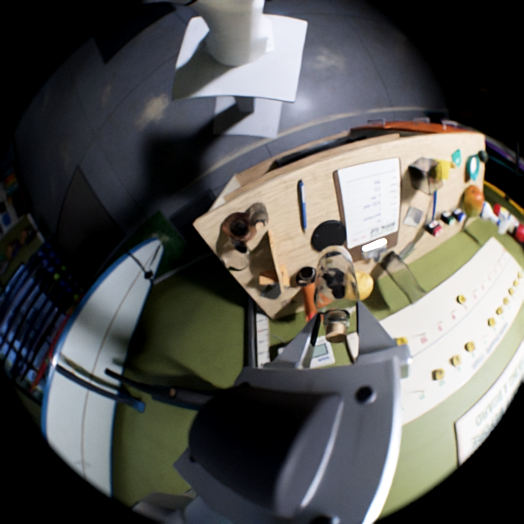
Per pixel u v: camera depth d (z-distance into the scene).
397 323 0.409
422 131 0.302
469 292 0.268
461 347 0.196
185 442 0.338
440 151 0.234
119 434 0.327
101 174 0.879
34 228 0.711
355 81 0.599
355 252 0.472
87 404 0.264
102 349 0.580
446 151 0.226
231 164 1.057
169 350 0.800
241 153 1.011
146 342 0.947
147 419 0.445
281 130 0.916
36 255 0.696
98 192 0.974
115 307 0.792
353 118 0.818
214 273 1.194
